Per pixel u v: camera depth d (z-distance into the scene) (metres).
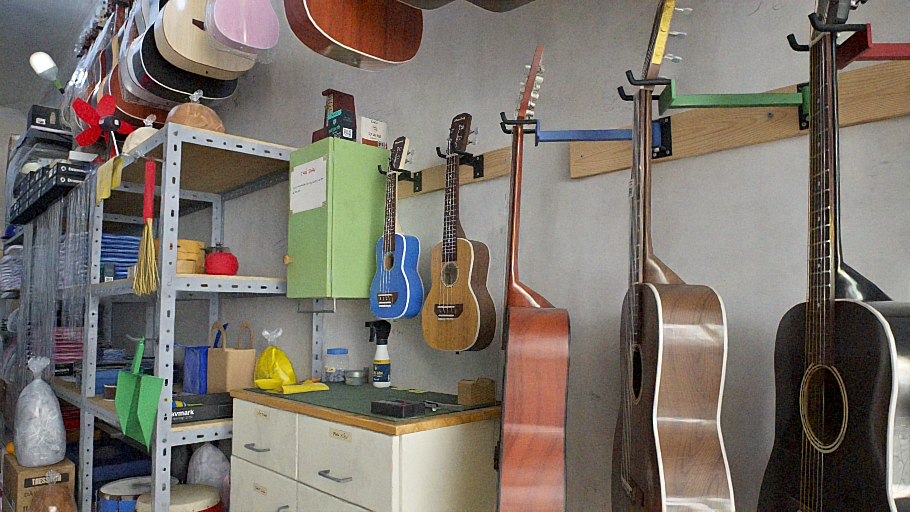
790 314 0.872
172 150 1.793
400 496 1.180
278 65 2.512
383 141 1.886
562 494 0.968
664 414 0.853
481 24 1.636
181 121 1.918
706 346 0.834
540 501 0.965
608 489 1.271
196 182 2.572
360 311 1.971
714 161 1.147
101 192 2.116
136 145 2.240
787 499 0.848
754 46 1.102
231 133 2.827
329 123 1.823
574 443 1.341
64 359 3.512
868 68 0.948
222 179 2.519
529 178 1.481
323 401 1.476
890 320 0.657
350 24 1.446
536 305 1.166
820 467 0.766
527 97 1.182
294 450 1.457
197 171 2.375
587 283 1.341
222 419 1.896
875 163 0.952
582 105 1.378
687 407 0.850
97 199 2.145
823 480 0.756
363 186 1.808
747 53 1.111
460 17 1.700
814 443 0.763
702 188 1.161
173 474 2.702
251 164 2.271
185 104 1.949
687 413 0.850
